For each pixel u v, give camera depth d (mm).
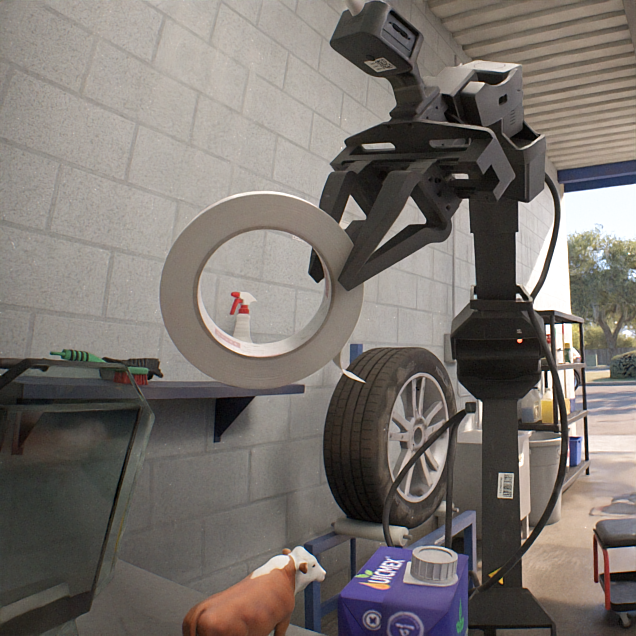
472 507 2742
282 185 2083
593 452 5928
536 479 3333
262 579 326
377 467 1598
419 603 136
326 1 2499
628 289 48748
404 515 1687
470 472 2803
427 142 355
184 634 265
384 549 176
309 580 360
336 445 1638
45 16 1204
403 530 1625
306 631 372
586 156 6461
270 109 2061
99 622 340
